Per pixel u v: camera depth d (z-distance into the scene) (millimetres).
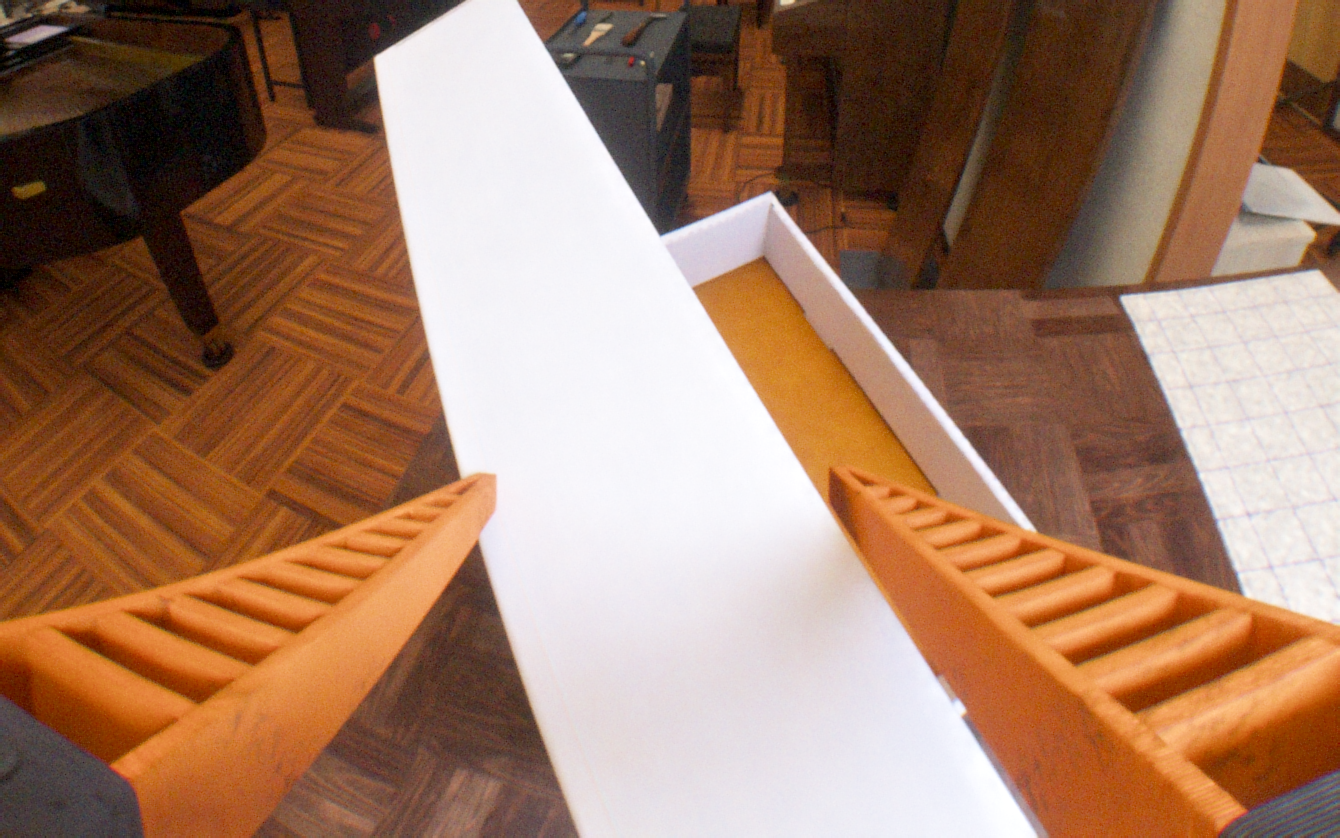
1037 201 919
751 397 110
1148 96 717
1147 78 725
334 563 67
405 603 65
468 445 127
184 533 1047
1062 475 344
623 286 143
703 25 2965
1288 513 196
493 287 160
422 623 331
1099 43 803
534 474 116
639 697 71
